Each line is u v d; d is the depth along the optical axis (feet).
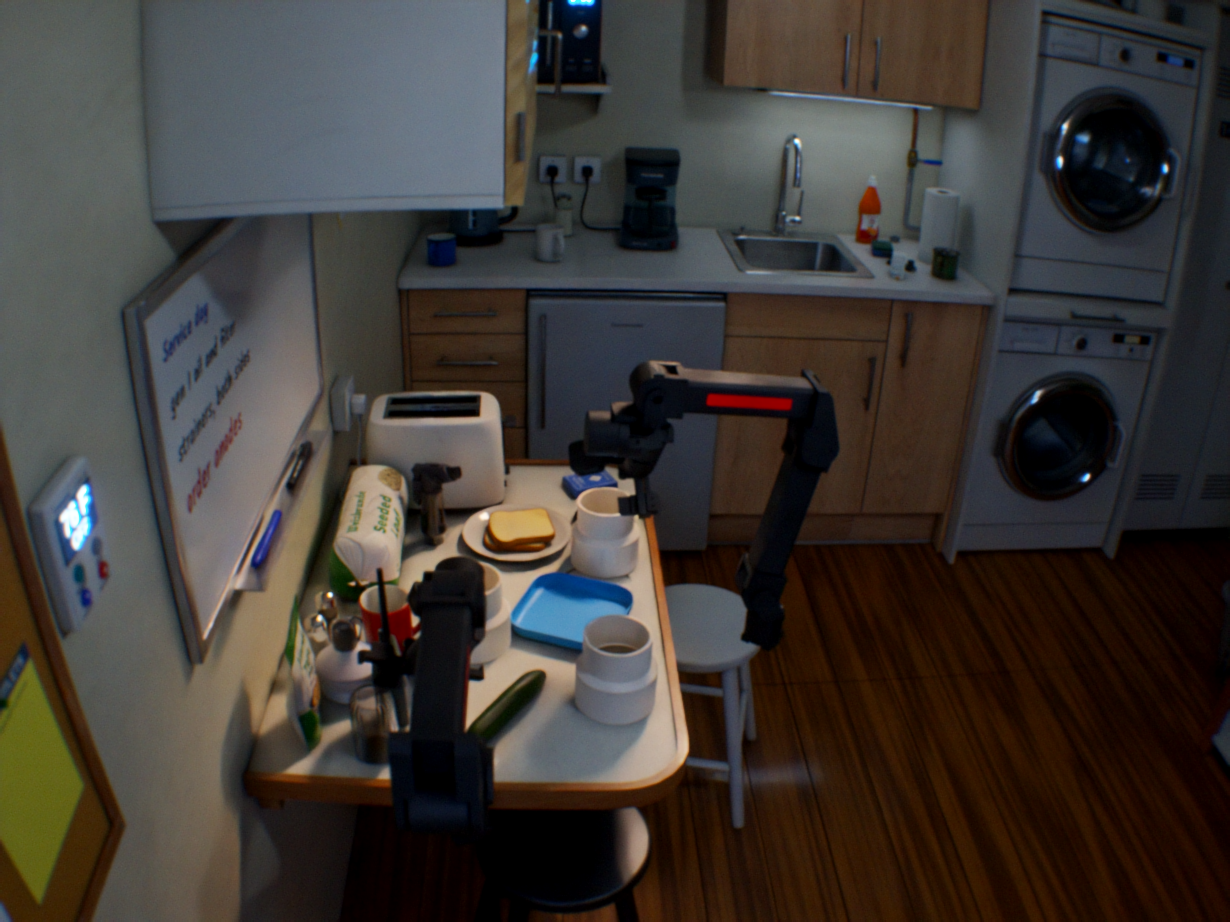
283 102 3.061
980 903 6.502
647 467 4.845
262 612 4.737
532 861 5.135
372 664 3.999
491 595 5.023
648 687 4.733
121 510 3.043
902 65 9.101
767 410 4.655
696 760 7.160
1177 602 9.885
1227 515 10.792
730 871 6.868
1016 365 9.676
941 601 9.932
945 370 9.736
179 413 3.487
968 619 9.656
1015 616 9.697
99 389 2.855
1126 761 7.743
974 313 9.461
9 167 2.162
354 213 6.863
